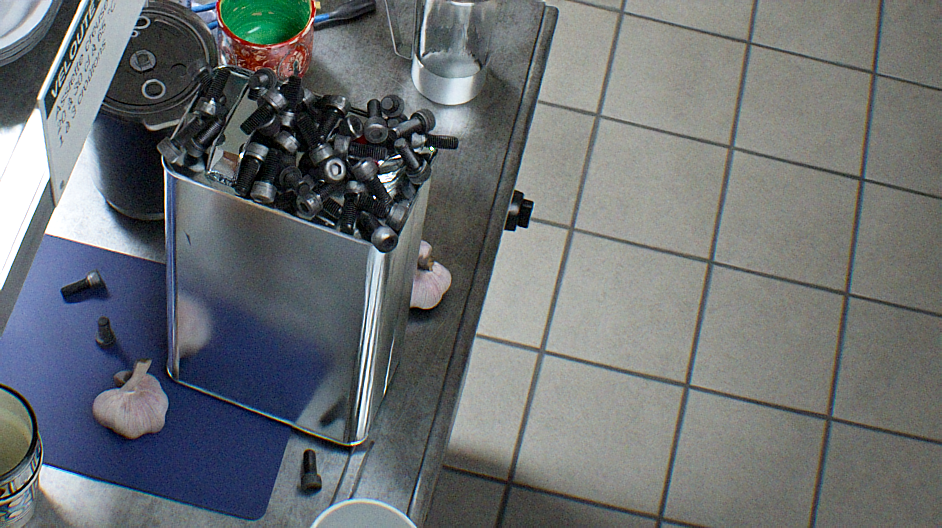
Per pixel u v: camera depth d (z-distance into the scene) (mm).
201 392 1468
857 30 2882
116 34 1053
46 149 969
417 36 1649
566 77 2806
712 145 2737
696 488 2392
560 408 2463
